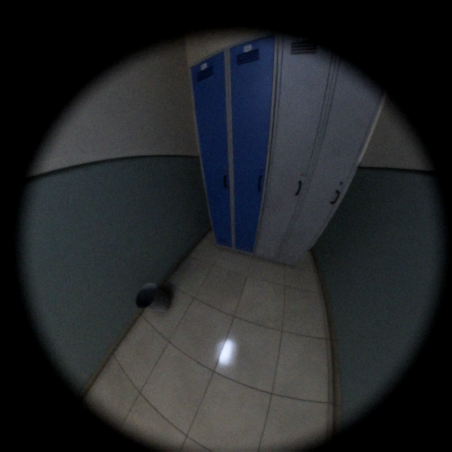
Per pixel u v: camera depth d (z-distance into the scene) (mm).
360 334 286
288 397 263
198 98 316
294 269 1056
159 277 886
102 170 277
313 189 514
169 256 987
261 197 711
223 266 1144
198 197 1221
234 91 266
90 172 228
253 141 456
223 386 349
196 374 396
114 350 378
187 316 716
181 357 470
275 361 448
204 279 1012
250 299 838
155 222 741
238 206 842
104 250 393
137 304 542
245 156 539
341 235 704
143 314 673
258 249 1124
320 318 616
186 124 618
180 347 523
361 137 200
